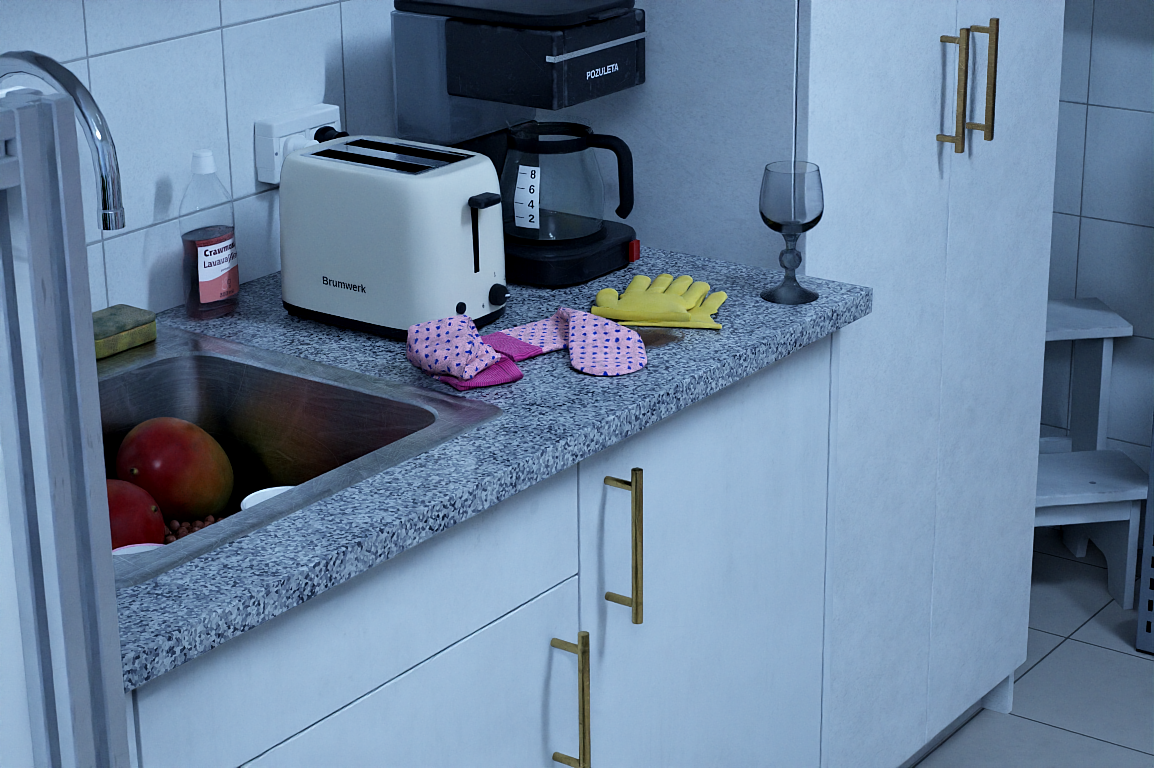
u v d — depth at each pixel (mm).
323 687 2024
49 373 1242
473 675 2207
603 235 2705
